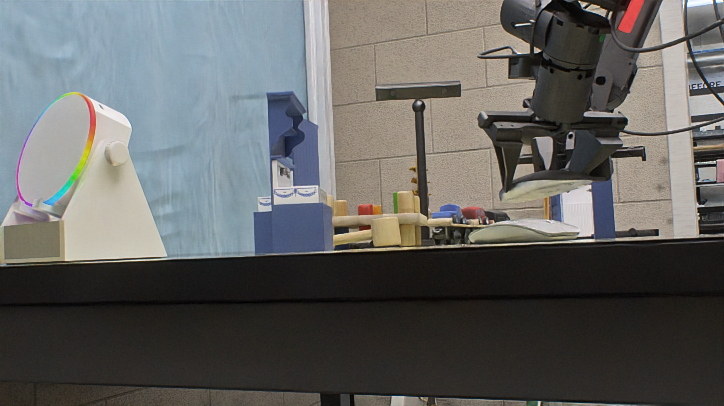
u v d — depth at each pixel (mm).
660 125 2431
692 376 324
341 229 1287
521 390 351
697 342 323
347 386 384
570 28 779
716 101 9088
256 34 1499
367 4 2843
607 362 337
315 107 1670
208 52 1346
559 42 791
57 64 1024
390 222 1126
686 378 324
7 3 958
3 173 937
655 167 2432
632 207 2455
